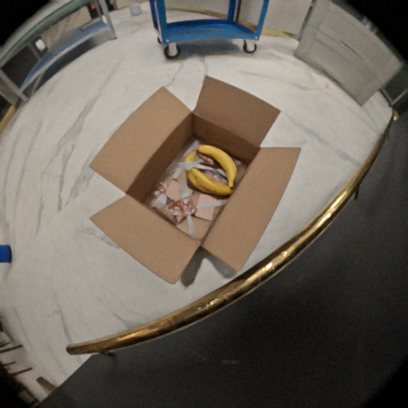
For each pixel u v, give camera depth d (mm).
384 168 309
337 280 186
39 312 423
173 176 505
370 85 393
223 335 250
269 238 491
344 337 86
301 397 50
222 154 458
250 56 661
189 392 126
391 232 134
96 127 565
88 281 465
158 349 286
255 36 498
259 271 278
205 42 692
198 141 534
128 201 362
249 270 290
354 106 635
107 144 330
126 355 290
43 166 543
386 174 271
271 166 336
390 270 92
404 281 54
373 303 86
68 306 443
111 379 179
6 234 484
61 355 382
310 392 50
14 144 596
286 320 194
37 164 547
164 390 139
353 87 564
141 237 307
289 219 500
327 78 674
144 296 462
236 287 273
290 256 279
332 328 114
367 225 223
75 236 491
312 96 610
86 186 521
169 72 619
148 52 673
